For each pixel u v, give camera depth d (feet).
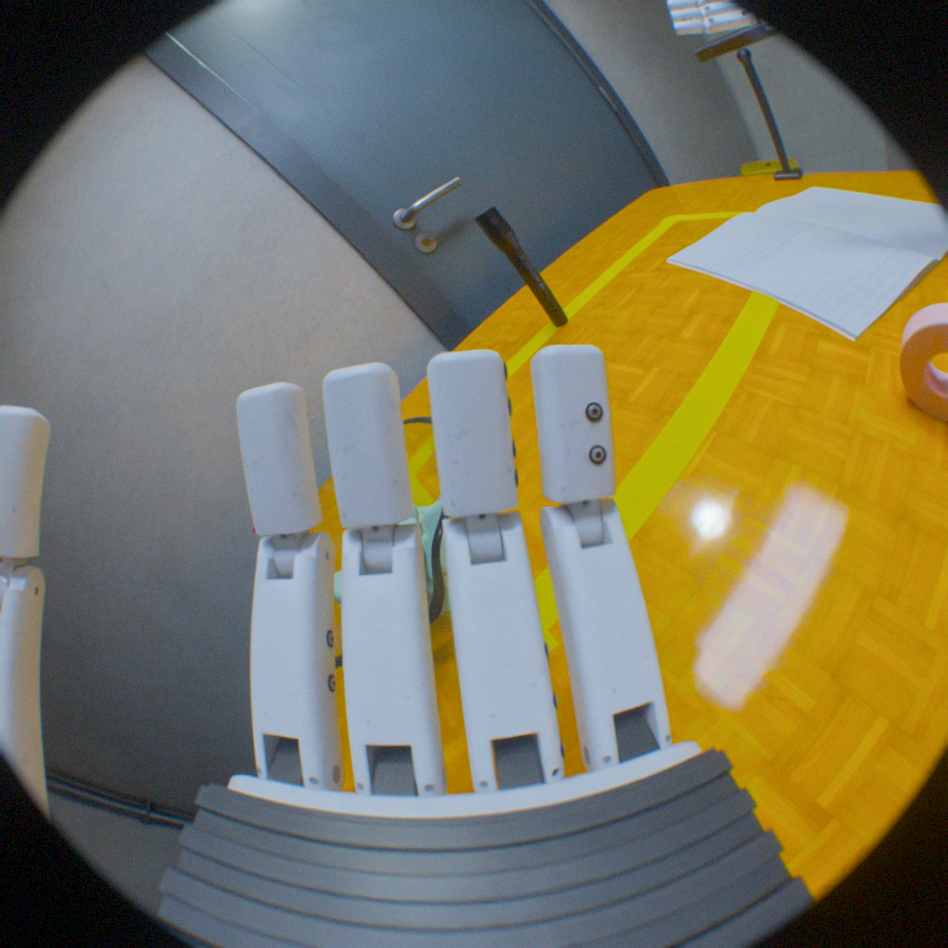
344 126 1.342
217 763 2.795
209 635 2.269
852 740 0.168
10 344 0.686
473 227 2.073
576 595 0.183
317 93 1.109
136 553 1.752
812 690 0.262
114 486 1.534
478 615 0.179
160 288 1.293
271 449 0.188
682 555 0.553
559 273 1.778
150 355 1.427
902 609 0.201
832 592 0.316
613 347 1.044
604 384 0.196
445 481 0.202
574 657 0.175
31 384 0.900
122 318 1.215
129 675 1.904
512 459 0.204
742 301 0.767
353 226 1.705
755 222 0.861
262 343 1.796
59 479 1.231
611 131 2.033
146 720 2.104
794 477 0.460
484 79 1.446
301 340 1.910
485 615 0.179
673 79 1.822
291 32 0.694
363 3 0.706
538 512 0.845
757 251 0.805
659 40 1.436
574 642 0.175
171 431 1.678
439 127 1.590
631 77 1.714
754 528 0.478
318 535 0.214
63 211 0.593
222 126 0.948
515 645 0.169
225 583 2.215
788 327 0.607
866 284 0.419
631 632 0.168
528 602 0.182
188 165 0.986
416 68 1.235
